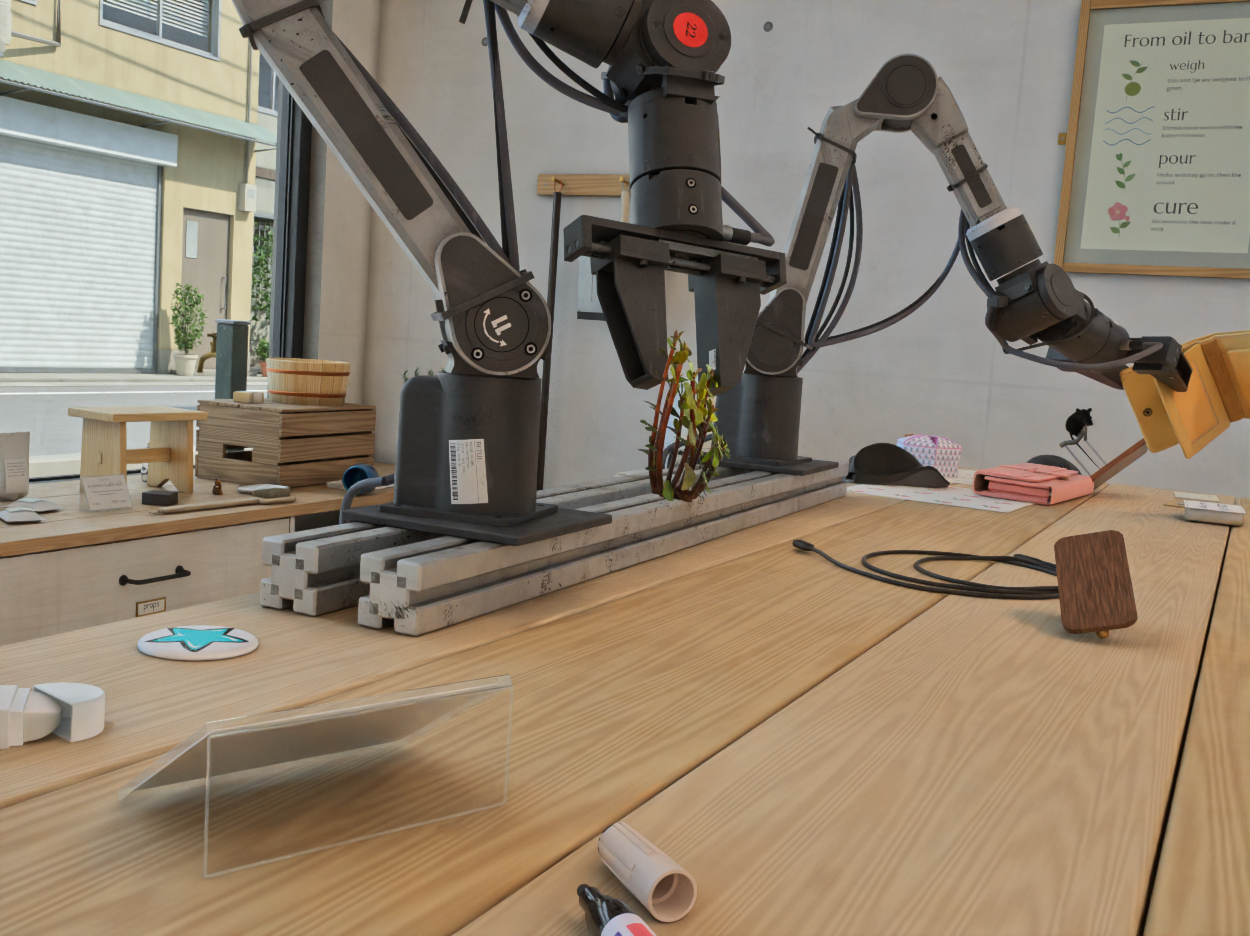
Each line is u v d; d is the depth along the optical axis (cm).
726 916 36.7
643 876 36.3
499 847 40.5
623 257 74.0
